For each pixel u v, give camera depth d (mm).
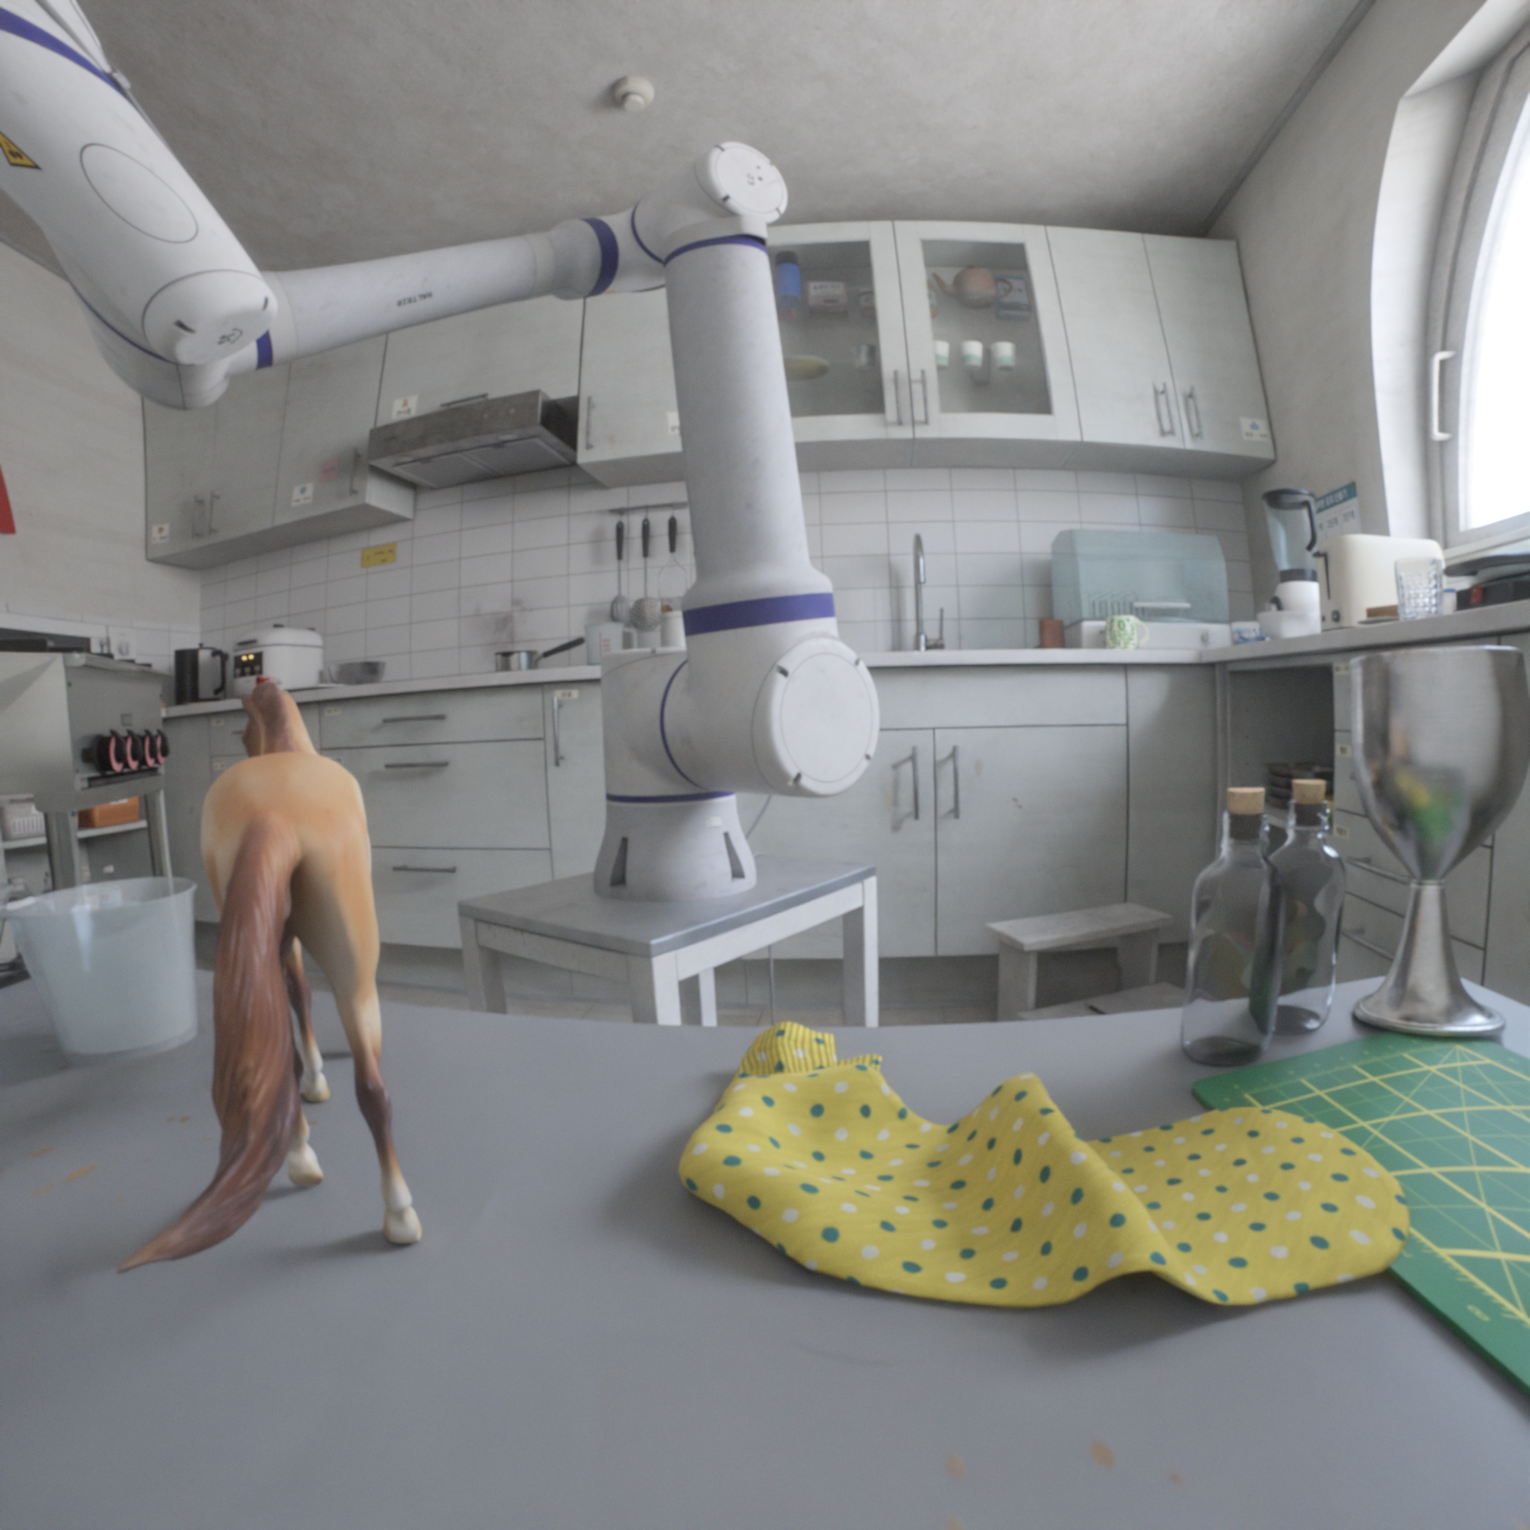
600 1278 176
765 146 1936
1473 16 1379
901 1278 171
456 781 2147
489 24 1482
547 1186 221
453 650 2720
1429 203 1485
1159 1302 150
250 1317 147
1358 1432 119
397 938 2204
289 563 2772
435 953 2263
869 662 1978
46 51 439
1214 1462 113
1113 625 2021
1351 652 1195
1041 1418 123
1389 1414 123
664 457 2320
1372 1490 113
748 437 816
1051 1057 307
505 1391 131
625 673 984
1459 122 1473
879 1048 331
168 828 2288
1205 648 2083
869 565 2565
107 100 452
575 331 2273
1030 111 1754
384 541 2721
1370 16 1590
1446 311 1459
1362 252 1530
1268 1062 267
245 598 2806
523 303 2281
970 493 2516
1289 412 1953
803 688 831
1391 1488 113
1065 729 1982
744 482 822
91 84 449
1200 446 2116
